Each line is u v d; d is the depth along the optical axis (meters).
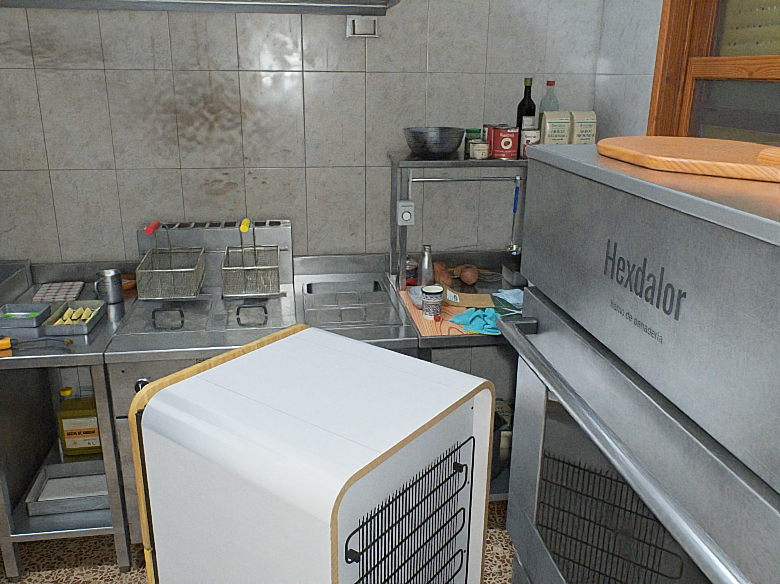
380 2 2.519
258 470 1.158
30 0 2.385
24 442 2.608
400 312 2.478
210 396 1.343
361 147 2.811
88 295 2.626
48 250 2.747
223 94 2.667
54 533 2.331
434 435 1.378
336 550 1.094
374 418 1.265
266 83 2.678
